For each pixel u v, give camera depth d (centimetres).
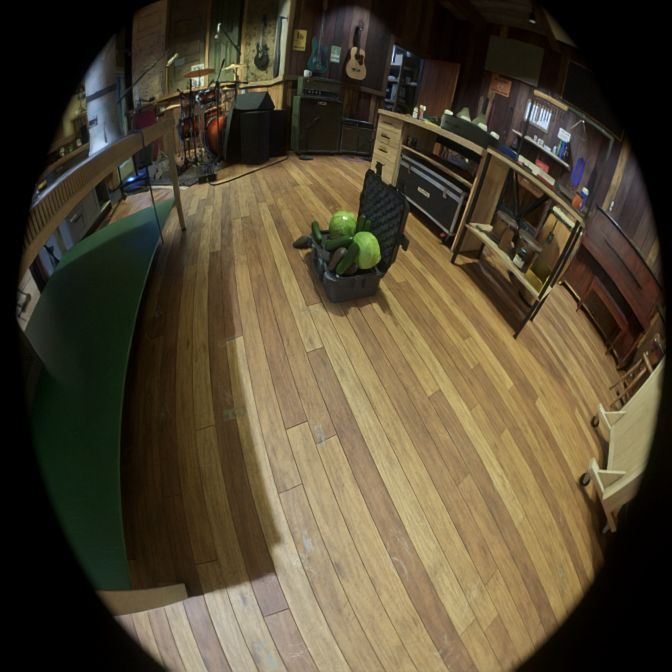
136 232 90.8
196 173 226.2
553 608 25.0
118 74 130.3
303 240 133.5
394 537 54.1
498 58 203.3
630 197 88.5
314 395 80.5
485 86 259.1
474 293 140.5
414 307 119.0
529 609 29.9
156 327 84.1
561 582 31.1
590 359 127.1
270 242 137.1
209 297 101.0
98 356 44.7
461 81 299.0
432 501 61.5
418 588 43.9
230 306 99.7
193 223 145.0
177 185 115.2
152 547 35.8
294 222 157.6
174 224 142.8
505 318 130.7
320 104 258.8
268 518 53.1
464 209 155.8
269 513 54.1
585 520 44.9
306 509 56.9
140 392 64.4
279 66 258.0
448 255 167.1
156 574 31.2
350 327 103.1
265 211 164.7
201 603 31.8
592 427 80.2
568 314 167.9
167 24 143.0
